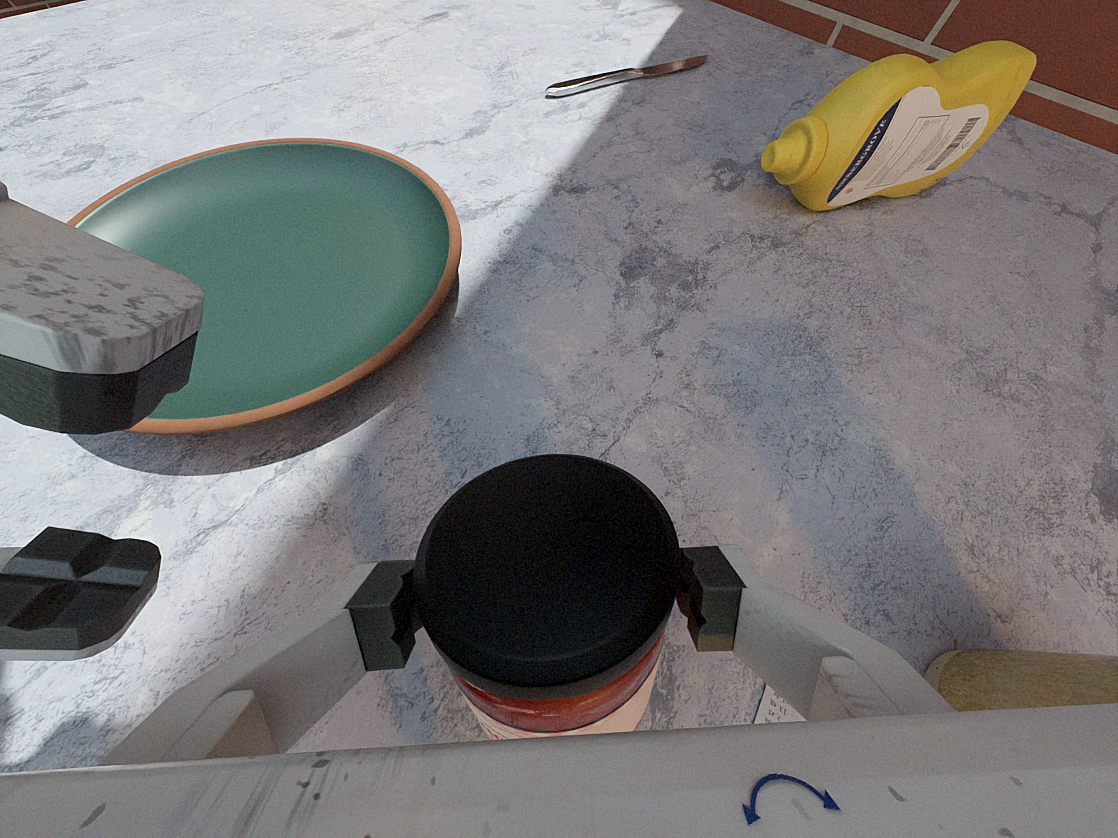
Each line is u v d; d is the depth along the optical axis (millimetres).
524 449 209
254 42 400
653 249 286
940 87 239
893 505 204
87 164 300
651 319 255
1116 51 365
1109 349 261
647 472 206
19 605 59
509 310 253
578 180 320
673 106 381
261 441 204
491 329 245
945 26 423
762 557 189
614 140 349
